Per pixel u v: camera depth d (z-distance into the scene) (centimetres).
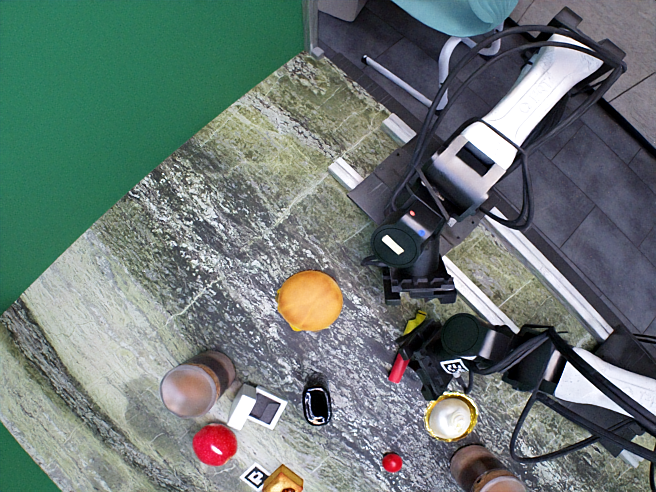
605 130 165.2
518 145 40.2
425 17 121.7
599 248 157.9
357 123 72.1
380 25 167.9
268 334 66.8
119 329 66.0
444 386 53.2
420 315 65.6
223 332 66.6
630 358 64.4
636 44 125.0
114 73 43.9
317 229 69.4
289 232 69.1
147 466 63.0
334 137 71.6
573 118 37.6
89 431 63.4
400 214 42.6
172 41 46.8
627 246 158.5
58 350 65.1
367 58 160.8
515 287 69.1
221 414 64.8
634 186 162.2
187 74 54.9
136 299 66.8
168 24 43.8
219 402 65.1
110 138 53.4
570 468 65.0
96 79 42.5
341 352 66.8
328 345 66.9
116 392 64.6
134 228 68.4
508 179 160.3
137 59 44.9
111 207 68.7
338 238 69.3
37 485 58.4
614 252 157.9
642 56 126.8
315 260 68.7
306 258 68.7
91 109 45.8
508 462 65.0
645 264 157.7
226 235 68.7
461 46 167.8
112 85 45.3
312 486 63.6
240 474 63.5
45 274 66.8
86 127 47.7
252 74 68.1
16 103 36.2
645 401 32.9
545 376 41.9
